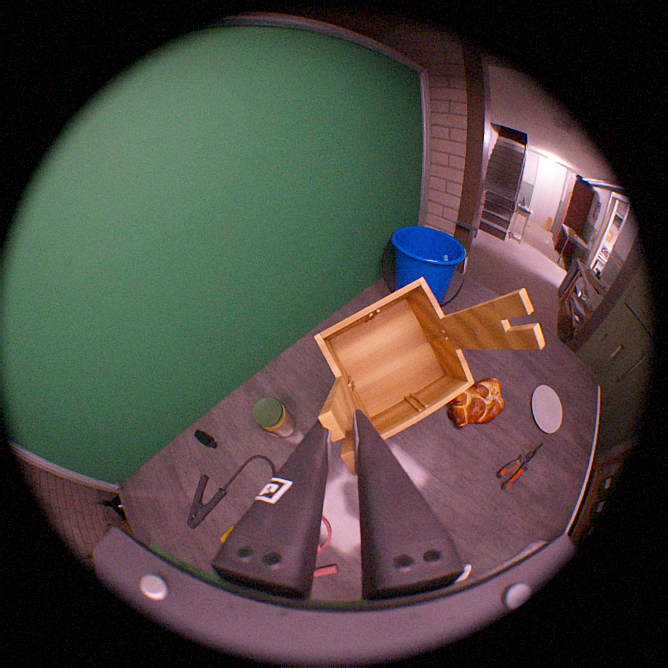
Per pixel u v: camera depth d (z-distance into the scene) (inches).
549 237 119.07
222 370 23.08
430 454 18.33
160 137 6.55
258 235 17.38
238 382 26.12
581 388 15.73
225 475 19.18
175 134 7.15
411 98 15.14
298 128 12.53
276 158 13.57
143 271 11.62
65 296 6.81
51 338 6.44
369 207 24.69
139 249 10.52
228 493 17.76
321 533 14.65
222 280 17.43
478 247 101.56
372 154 19.23
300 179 16.40
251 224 16.25
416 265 23.91
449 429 19.55
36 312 4.66
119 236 8.76
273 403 19.07
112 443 14.27
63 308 6.93
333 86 10.40
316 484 2.38
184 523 14.60
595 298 29.40
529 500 10.69
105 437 13.29
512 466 13.80
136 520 13.15
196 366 20.03
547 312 64.20
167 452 20.81
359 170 19.81
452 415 19.34
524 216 150.85
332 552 13.10
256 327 23.51
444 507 14.22
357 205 23.14
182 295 15.27
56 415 7.43
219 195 12.73
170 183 9.46
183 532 13.72
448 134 21.56
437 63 9.53
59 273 5.75
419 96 15.29
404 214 30.94
